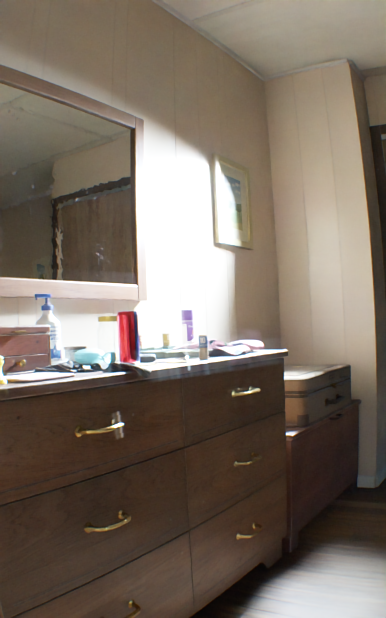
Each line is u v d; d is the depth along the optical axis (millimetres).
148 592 1207
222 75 2578
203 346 1502
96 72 1778
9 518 887
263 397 1768
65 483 1016
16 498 907
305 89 2871
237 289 2600
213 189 2444
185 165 2258
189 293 2249
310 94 2856
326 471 2280
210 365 1475
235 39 2525
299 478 2017
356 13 2207
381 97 2908
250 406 1689
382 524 2150
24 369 1156
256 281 2775
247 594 1619
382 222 2938
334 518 2298
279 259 2992
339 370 2427
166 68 2155
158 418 1288
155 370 1268
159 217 2090
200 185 2355
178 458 1349
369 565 1751
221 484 1523
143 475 1227
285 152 2954
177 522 1330
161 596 1250
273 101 2983
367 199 2735
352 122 2731
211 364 1480
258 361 1771
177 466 1344
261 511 1735
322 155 2835
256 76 2929
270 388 1815
